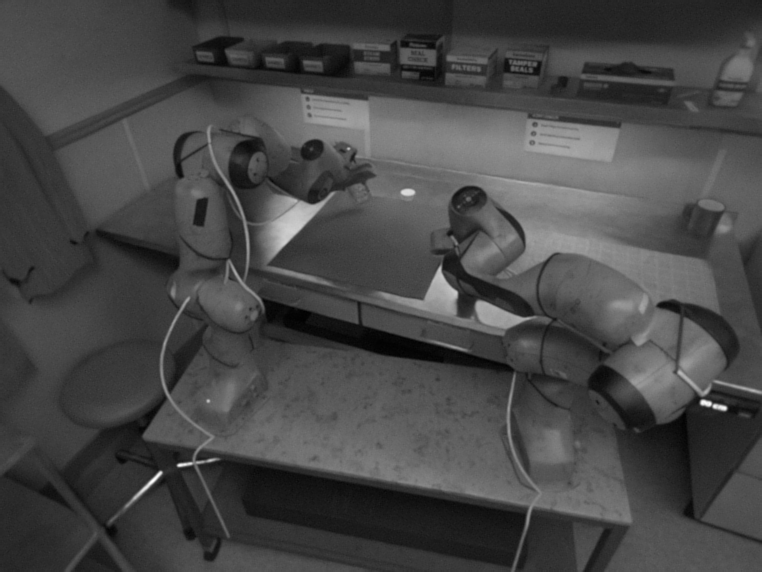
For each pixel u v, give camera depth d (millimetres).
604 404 692
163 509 1844
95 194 1759
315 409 1326
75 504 1150
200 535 1596
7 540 1222
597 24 1495
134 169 1892
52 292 1604
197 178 1029
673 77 1360
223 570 1671
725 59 1329
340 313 1510
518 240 977
